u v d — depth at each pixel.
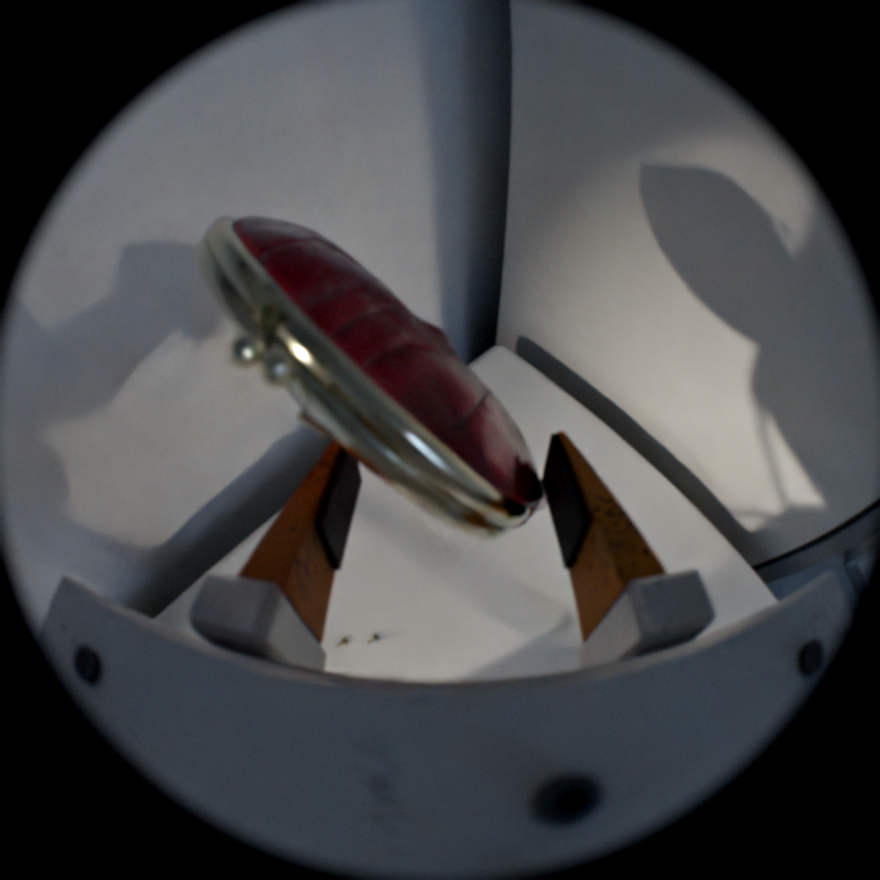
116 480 0.249
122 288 0.164
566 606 0.283
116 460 0.239
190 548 0.398
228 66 0.093
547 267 0.353
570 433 0.371
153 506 0.309
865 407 0.108
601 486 0.073
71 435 0.181
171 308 0.212
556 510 0.086
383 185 0.274
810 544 0.216
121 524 0.277
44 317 0.111
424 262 0.387
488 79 0.225
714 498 0.337
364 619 0.287
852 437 0.131
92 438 0.204
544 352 0.455
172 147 0.120
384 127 0.223
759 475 0.260
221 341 0.271
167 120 0.098
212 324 0.253
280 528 0.063
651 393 0.345
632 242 0.249
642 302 0.285
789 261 0.130
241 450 0.375
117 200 0.115
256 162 0.180
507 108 0.271
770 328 0.180
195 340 0.249
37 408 0.136
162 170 0.128
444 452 0.055
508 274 0.408
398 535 0.327
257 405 0.354
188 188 0.156
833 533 0.176
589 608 0.063
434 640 0.276
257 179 0.192
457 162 0.303
